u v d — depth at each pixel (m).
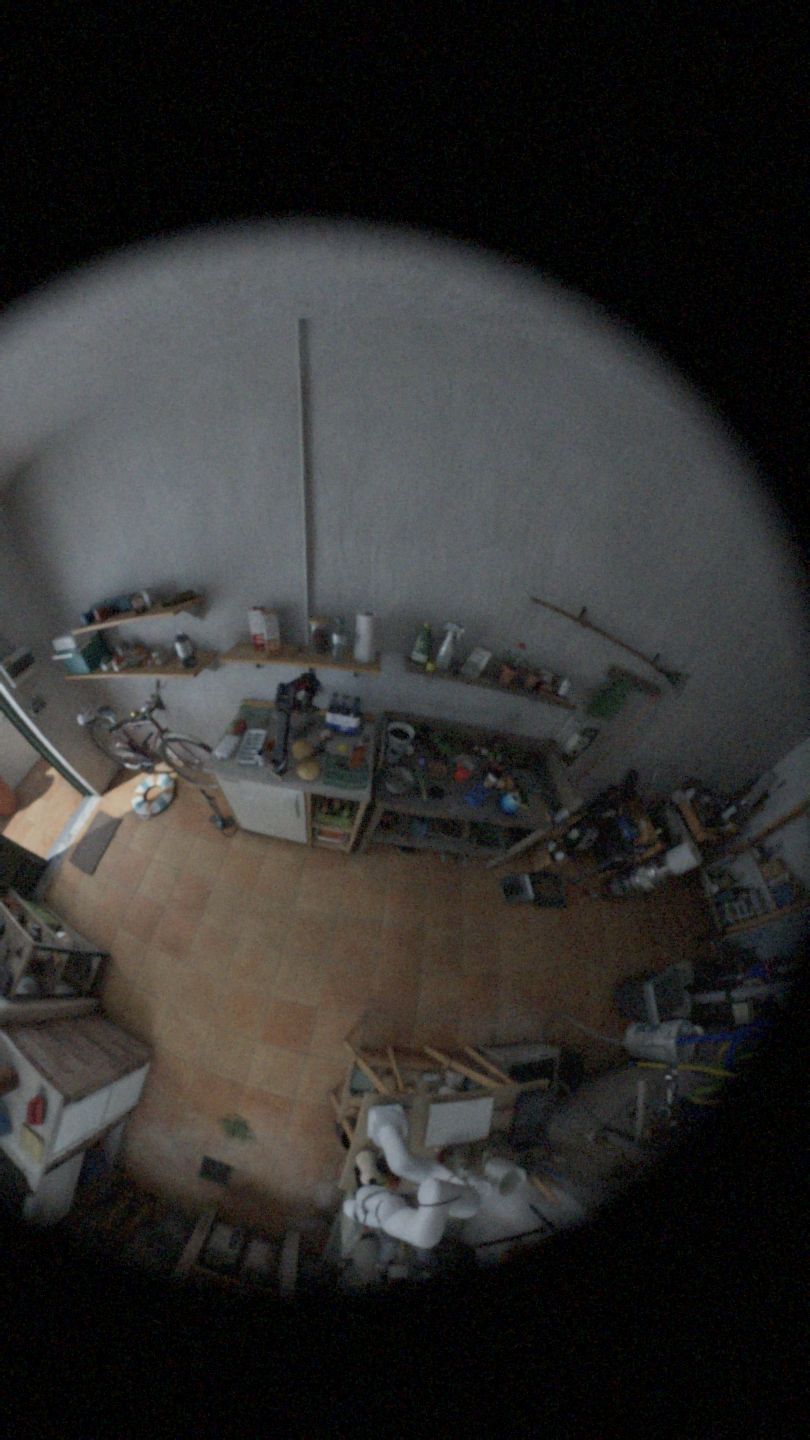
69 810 2.121
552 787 1.160
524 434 0.313
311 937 1.466
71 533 0.875
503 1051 0.697
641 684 0.725
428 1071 0.667
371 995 1.184
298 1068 0.884
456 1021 0.983
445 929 1.418
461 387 0.267
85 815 2.089
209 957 1.359
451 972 1.211
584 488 0.346
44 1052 0.405
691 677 0.515
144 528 0.886
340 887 1.695
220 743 1.450
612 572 0.503
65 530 0.854
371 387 0.352
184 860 1.838
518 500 0.510
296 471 0.658
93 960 1.163
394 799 1.206
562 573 0.631
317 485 0.692
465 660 1.110
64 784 2.365
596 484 0.307
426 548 0.790
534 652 0.940
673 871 0.755
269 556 0.963
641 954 0.796
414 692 1.347
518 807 1.061
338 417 0.465
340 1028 1.054
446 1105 0.364
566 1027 0.715
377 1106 0.413
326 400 0.417
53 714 1.589
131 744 1.916
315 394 0.402
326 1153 0.473
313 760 1.256
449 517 0.665
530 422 0.269
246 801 1.550
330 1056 0.932
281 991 1.226
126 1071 0.610
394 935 1.437
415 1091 0.601
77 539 0.909
